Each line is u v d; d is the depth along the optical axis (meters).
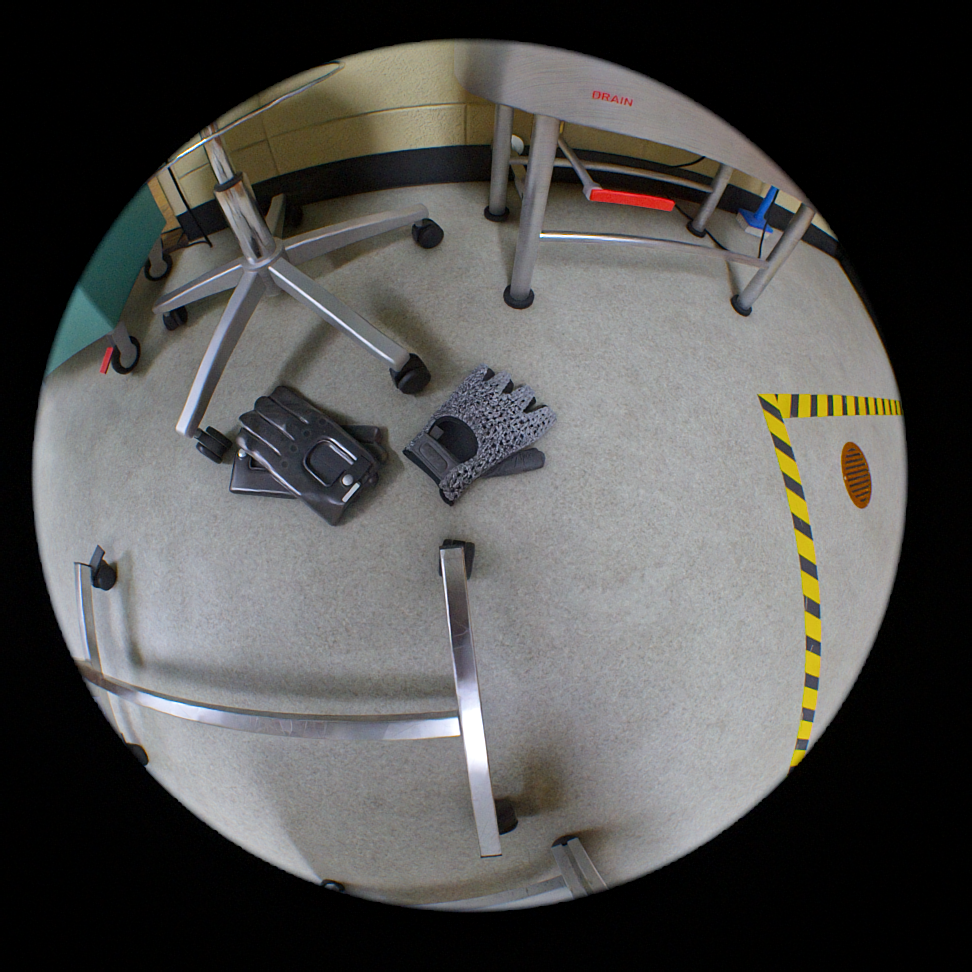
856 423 0.601
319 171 0.659
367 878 0.359
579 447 0.567
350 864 0.369
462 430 0.569
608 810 0.409
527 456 0.539
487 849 0.322
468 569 0.472
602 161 0.697
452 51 0.400
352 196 0.739
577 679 0.474
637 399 0.592
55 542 0.495
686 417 0.585
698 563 0.518
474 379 0.566
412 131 0.607
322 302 0.494
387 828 0.400
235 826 0.369
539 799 0.420
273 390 0.572
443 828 0.404
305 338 0.618
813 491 0.552
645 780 0.423
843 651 0.458
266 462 0.517
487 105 0.556
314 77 0.401
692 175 0.695
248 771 0.414
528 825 0.406
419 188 0.744
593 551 0.524
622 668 0.477
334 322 0.504
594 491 0.548
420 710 0.460
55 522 0.508
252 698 0.453
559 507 0.541
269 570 0.508
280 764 0.424
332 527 0.528
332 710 0.455
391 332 0.620
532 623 0.496
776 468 0.564
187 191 0.571
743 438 0.578
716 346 0.631
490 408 0.545
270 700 0.454
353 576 0.510
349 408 0.580
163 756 0.398
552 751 0.443
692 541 0.528
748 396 0.602
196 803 0.373
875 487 0.557
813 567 0.511
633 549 0.525
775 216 0.751
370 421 0.574
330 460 0.527
